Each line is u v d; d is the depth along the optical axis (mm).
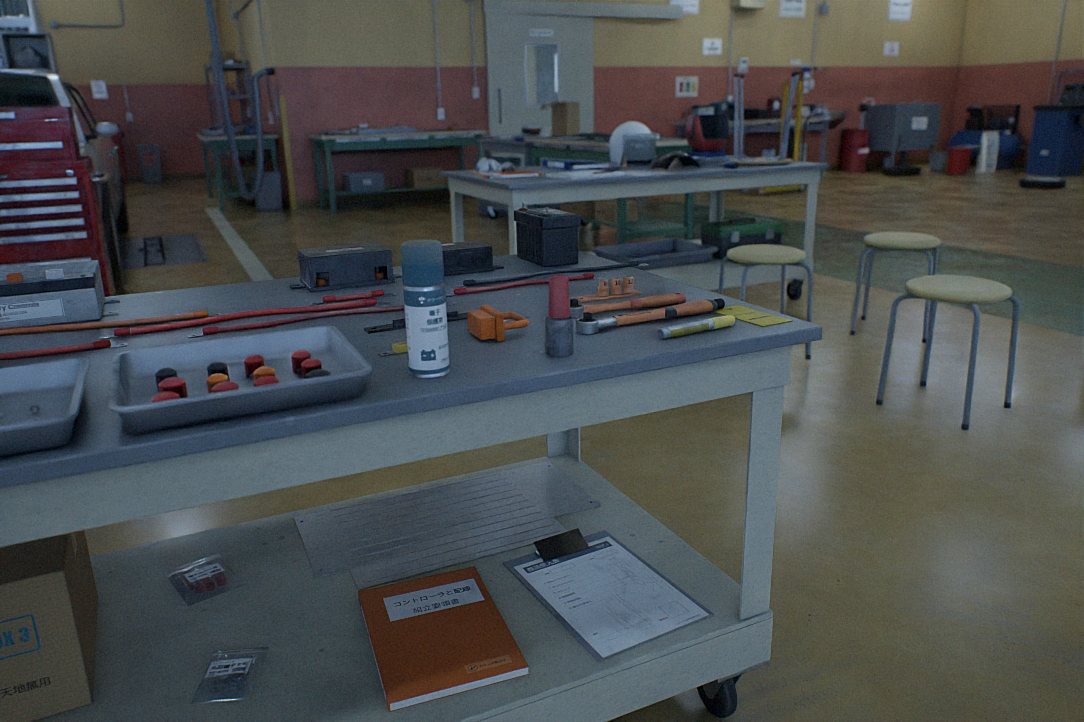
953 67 12740
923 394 2982
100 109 12630
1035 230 6516
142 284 5208
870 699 1476
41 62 8666
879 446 2546
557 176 3701
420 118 9329
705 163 4371
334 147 8313
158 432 850
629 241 6421
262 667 1238
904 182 10400
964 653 1592
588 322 1171
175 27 12793
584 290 1454
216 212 8854
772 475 1274
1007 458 2442
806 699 1479
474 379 993
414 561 1513
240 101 11649
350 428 946
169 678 1219
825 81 11720
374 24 8859
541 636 1296
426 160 9482
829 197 8995
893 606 1744
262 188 8880
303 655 1264
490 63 9468
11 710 1122
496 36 9419
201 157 13413
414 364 1001
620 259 4100
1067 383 3062
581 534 1563
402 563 1507
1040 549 1950
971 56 12565
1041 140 10813
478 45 9411
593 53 10056
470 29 9325
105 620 1362
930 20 12296
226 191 11190
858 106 12103
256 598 1414
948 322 3923
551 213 1694
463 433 1012
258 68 9789
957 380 3121
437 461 2508
